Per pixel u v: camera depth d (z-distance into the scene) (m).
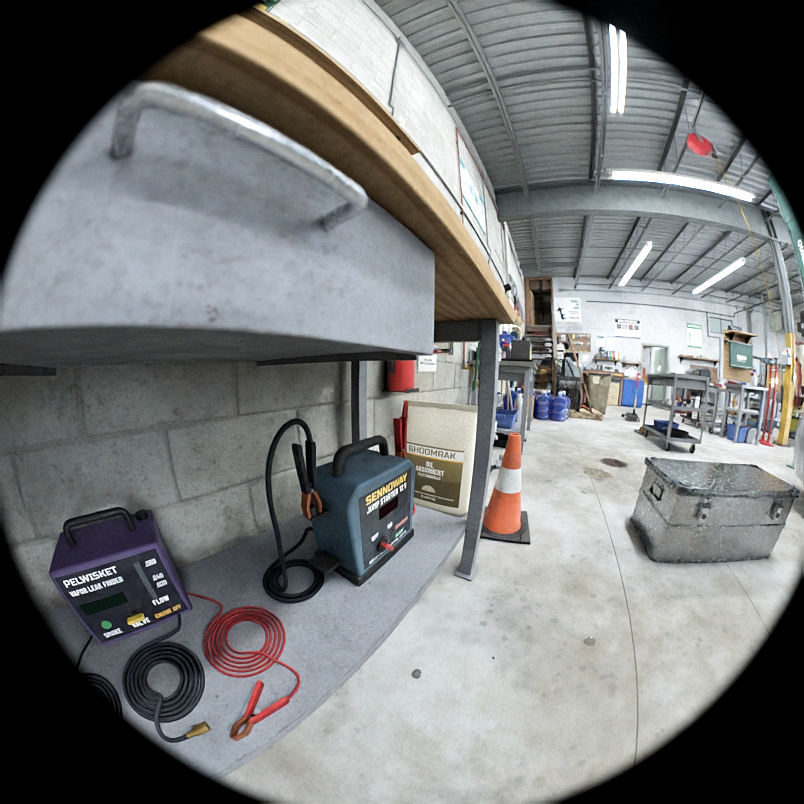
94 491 0.232
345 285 0.154
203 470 0.484
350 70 0.494
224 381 0.530
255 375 0.608
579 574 0.631
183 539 0.414
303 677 0.217
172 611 0.229
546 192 2.886
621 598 0.466
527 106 1.435
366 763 0.130
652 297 5.111
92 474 0.234
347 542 0.443
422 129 1.163
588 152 1.856
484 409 0.646
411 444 1.179
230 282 0.089
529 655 0.377
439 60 0.978
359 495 0.443
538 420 3.636
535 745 0.136
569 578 0.625
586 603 0.498
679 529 0.510
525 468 1.701
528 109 1.479
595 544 0.770
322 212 0.124
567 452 2.023
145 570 0.211
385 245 0.184
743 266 2.009
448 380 1.829
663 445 1.975
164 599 0.224
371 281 0.176
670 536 0.534
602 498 1.136
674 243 2.958
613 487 1.244
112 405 0.284
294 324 0.125
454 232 0.225
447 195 1.600
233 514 0.553
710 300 3.848
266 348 0.235
